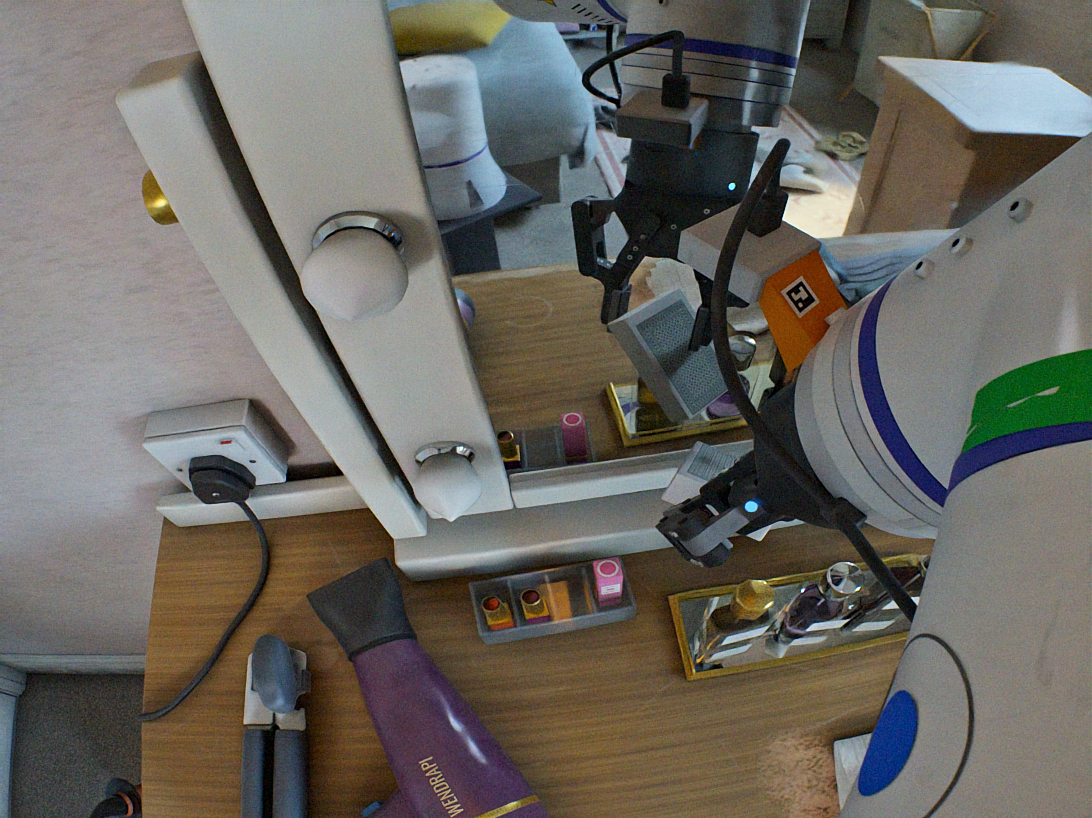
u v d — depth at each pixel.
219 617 0.506
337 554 0.550
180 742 0.428
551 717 0.455
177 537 0.558
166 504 0.533
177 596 0.518
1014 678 0.073
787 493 0.248
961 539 0.102
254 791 0.381
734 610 0.428
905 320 0.162
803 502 0.243
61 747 1.001
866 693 0.455
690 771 0.423
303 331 0.300
